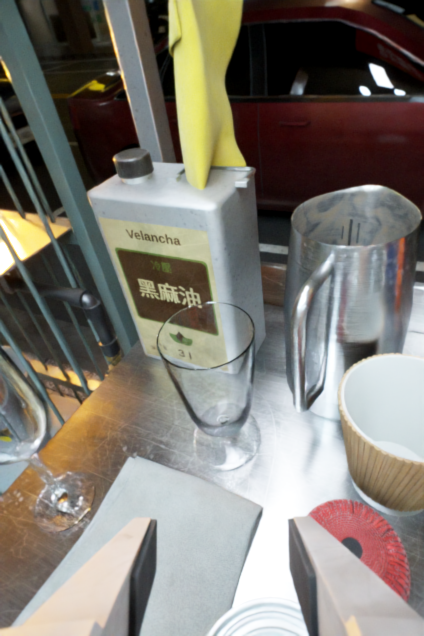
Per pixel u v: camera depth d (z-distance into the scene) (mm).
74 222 644
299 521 132
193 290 413
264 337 532
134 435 445
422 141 2305
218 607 310
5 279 671
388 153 2417
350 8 2266
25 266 819
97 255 677
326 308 340
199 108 347
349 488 371
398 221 369
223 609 309
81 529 373
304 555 113
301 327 295
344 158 2540
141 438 440
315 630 104
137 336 822
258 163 2801
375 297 325
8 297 2805
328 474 383
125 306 768
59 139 570
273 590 318
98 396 496
